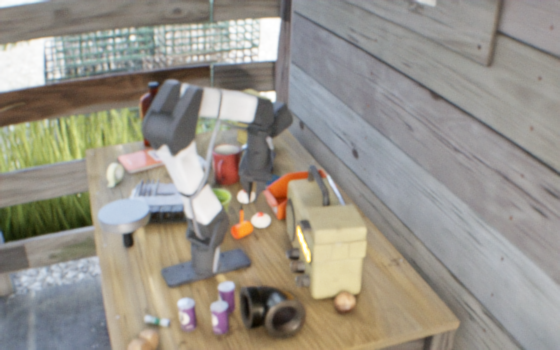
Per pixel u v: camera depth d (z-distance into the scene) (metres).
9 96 1.903
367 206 1.727
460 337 1.411
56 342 2.164
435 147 1.339
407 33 1.338
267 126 1.288
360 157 1.703
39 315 2.275
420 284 1.391
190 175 1.155
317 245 1.209
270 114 1.280
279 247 1.455
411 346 1.322
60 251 2.352
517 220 1.134
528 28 0.983
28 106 1.960
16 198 2.129
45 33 1.845
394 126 1.488
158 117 1.058
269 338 1.187
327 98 1.834
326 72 1.802
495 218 1.196
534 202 1.079
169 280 1.286
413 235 1.520
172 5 2.014
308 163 1.860
